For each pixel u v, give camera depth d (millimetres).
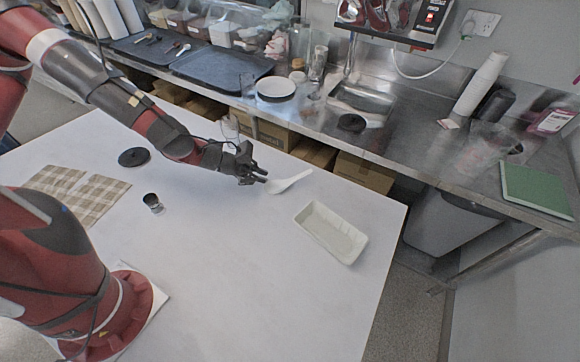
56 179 879
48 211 402
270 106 1047
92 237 744
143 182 891
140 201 837
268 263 717
